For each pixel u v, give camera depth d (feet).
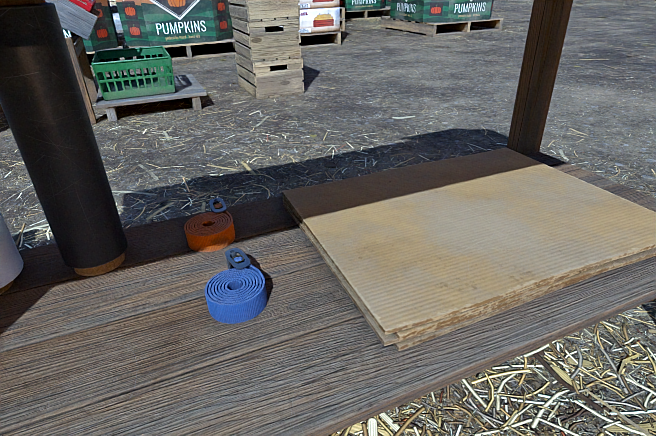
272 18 8.219
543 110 3.530
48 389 1.689
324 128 7.011
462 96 8.536
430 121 7.172
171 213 4.609
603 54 12.128
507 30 17.503
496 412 2.426
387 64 11.759
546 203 2.648
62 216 2.117
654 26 17.247
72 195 2.080
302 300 2.108
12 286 2.275
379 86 9.500
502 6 28.866
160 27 12.789
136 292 2.201
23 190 5.236
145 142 6.662
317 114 7.728
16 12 1.701
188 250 2.535
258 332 1.927
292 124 7.250
